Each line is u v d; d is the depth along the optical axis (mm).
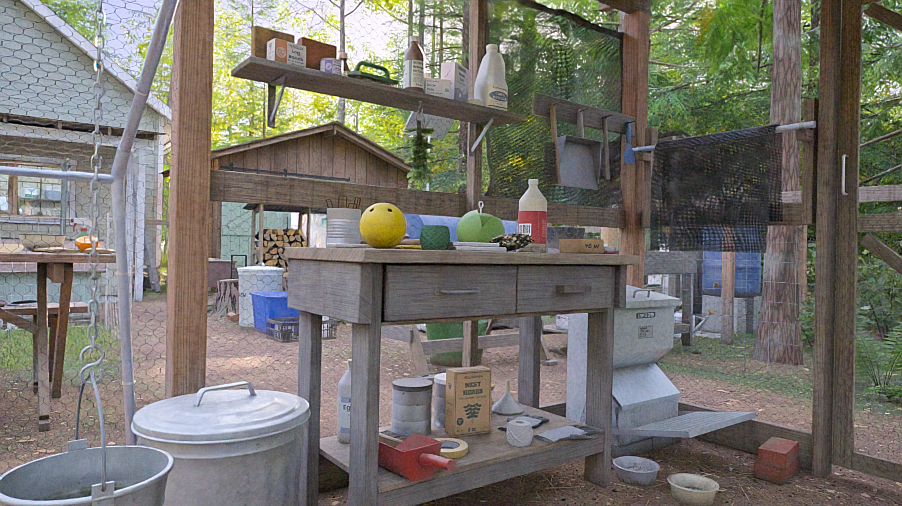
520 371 2360
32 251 2884
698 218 2480
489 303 1677
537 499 1919
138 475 979
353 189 1986
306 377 1762
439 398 2016
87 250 2682
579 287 1843
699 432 2079
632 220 2836
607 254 1929
